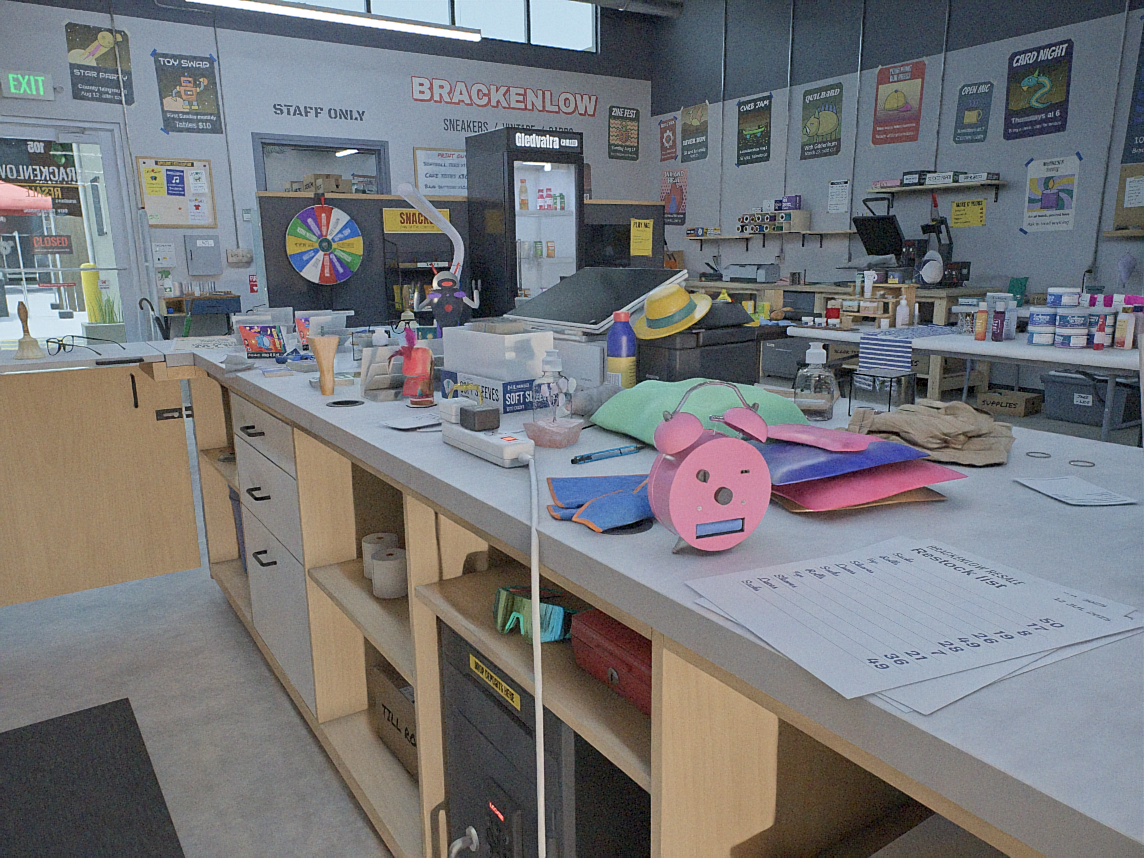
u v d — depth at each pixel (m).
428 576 1.358
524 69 8.769
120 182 7.057
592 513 0.883
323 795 1.913
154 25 6.941
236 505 2.826
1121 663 0.604
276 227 5.415
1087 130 5.920
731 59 8.578
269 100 7.500
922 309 7.143
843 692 0.562
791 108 8.023
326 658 1.958
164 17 6.970
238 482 2.401
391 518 1.985
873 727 0.557
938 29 6.723
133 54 6.897
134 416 2.807
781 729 0.919
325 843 1.760
